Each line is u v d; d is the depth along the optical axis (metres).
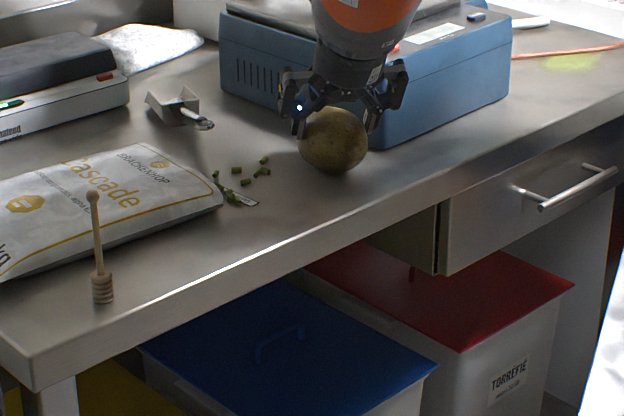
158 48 1.635
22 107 1.395
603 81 1.566
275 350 1.685
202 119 1.351
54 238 1.104
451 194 1.339
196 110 1.437
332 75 1.177
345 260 1.924
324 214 1.218
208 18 1.712
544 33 1.753
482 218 1.446
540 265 2.013
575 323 1.993
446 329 1.732
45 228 1.115
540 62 1.637
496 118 1.452
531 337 1.828
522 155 1.418
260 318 1.764
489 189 1.436
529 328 1.813
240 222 1.203
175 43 1.665
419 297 1.815
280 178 1.299
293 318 1.763
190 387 1.615
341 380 1.617
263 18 1.447
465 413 1.770
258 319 1.762
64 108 1.431
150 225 1.157
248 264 1.137
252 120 1.453
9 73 1.396
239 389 1.600
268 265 1.158
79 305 1.058
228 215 1.218
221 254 1.142
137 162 1.251
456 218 1.406
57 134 1.418
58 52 1.464
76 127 1.437
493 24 1.443
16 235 1.106
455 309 1.783
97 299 1.060
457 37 1.398
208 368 1.646
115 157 1.260
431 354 1.743
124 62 1.579
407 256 1.468
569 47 1.694
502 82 1.492
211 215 1.218
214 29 1.710
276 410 1.556
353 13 1.064
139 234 1.154
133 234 1.148
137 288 1.085
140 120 1.456
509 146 1.391
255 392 1.593
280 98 1.251
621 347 1.105
